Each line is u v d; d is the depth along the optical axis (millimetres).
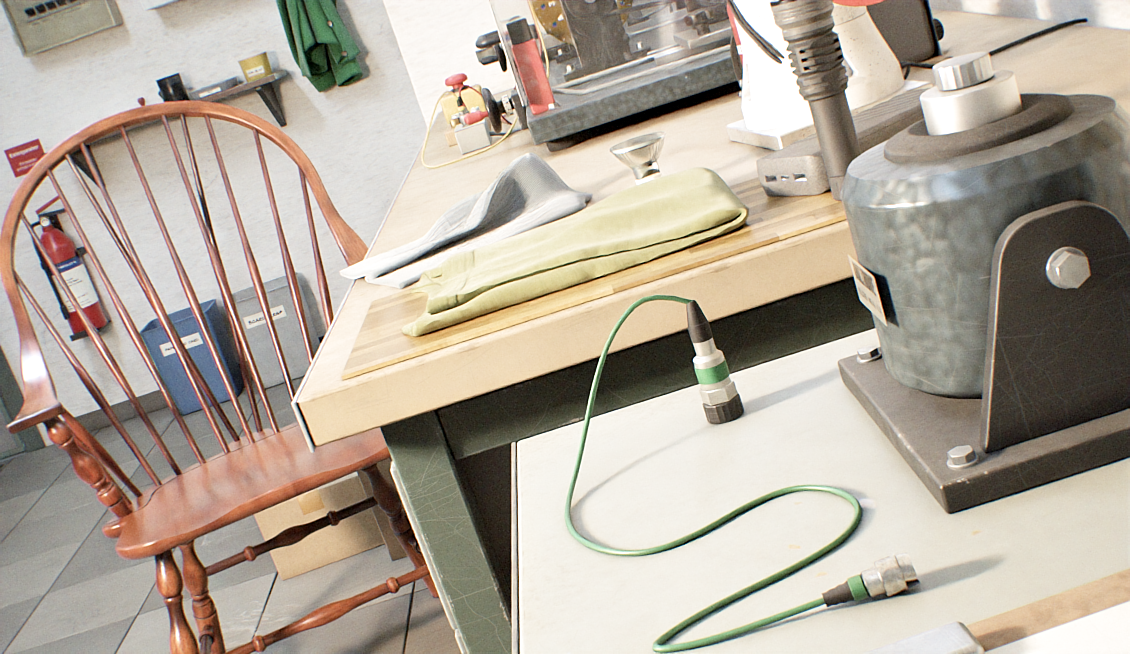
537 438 819
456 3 2752
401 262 1218
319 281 2457
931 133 614
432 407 923
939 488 565
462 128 1920
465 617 1002
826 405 725
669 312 913
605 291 919
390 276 1201
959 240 573
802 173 993
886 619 506
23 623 3241
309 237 4779
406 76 4639
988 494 565
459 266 1082
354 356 967
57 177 4673
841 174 941
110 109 4617
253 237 4769
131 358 4870
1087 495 545
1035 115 583
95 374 4879
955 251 575
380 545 2999
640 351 956
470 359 915
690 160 1311
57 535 3841
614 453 755
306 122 4665
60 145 2415
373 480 2467
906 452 616
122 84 4595
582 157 1546
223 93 4391
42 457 4802
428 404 922
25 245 4734
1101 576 487
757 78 1236
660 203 1014
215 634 2467
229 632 2805
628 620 569
